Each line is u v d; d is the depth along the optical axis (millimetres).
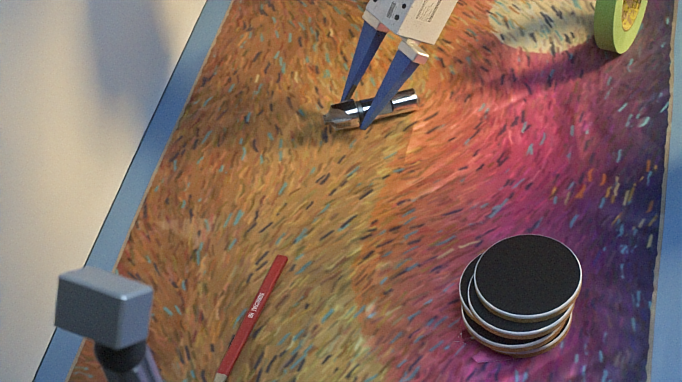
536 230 1290
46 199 1250
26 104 1198
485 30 1520
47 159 1247
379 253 1295
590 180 1328
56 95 1257
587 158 1351
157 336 1261
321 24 1569
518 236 1212
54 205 1268
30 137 1211
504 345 1162
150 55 1476
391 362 1201
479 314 1166
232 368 1218
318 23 1572
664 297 1211
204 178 1408
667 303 1205
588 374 1161
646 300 1210
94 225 1360
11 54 1164
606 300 1217
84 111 1320
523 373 1172
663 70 1430
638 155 1344
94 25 1328
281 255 1303
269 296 1278
